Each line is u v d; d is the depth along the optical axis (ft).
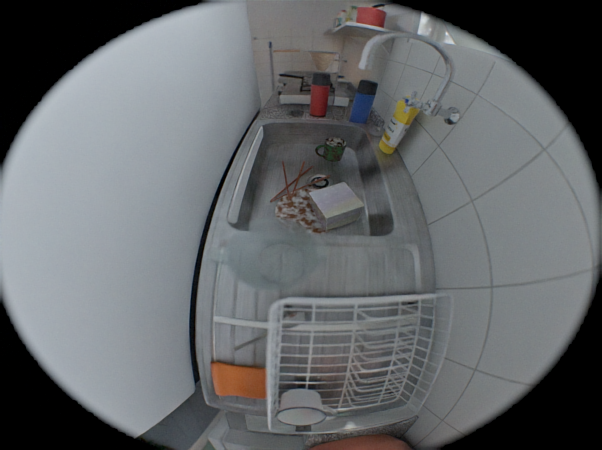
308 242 1.215
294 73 3.425
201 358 0.857
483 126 0.482
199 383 2.515
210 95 1.083
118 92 0.281
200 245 1.642
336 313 1.037
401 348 0.836
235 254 1.200
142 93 0.434
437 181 1.099
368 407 0.641
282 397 0.655
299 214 1.753
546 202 0.243
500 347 0.304
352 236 1.225
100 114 0.285
